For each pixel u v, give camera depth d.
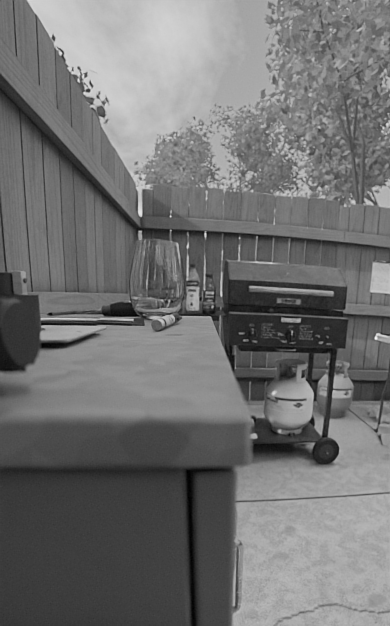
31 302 0.275
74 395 0.133
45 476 0.121
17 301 0.131
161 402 0.130
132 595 0.141
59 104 1.120
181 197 2.604
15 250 0.905
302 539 1.407
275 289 1.709
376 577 1.207
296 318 1.760
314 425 2.538
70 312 0.601
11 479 0.119
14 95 0.806
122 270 2.212
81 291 1.453
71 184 1.277
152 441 0.117
